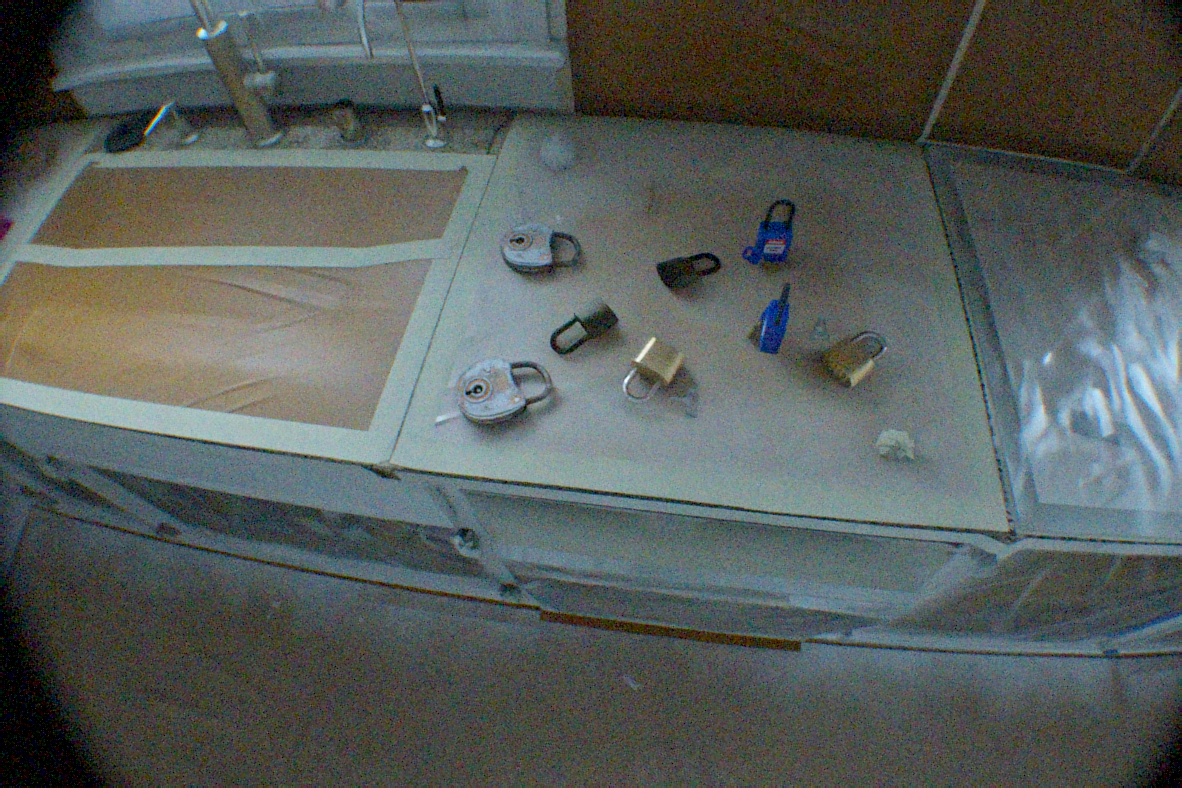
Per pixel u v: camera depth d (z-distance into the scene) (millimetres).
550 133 920
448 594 1429
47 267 820
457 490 674
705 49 815
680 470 616
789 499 597
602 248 787
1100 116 803
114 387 679
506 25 819
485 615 1400
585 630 1380
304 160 904
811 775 1207
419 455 628
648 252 782
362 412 658
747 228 803
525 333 714
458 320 725
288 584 1435
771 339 669
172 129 975
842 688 1300
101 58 892
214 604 1403
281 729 1254
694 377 677
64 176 924
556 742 1253
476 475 616
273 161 908
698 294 743
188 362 698
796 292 742
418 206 847
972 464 614
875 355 671
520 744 1251
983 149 896
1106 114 798
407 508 768
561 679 1323
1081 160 874
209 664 1325
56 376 690
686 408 654
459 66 889
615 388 671
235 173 906
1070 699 1255
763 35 778
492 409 638
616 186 852
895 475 610
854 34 757
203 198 893
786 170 867
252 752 1224
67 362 702
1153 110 772
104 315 768
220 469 750
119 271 817
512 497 669
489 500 669
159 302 781
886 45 779
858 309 727
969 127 866
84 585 1413
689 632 1377
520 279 759
